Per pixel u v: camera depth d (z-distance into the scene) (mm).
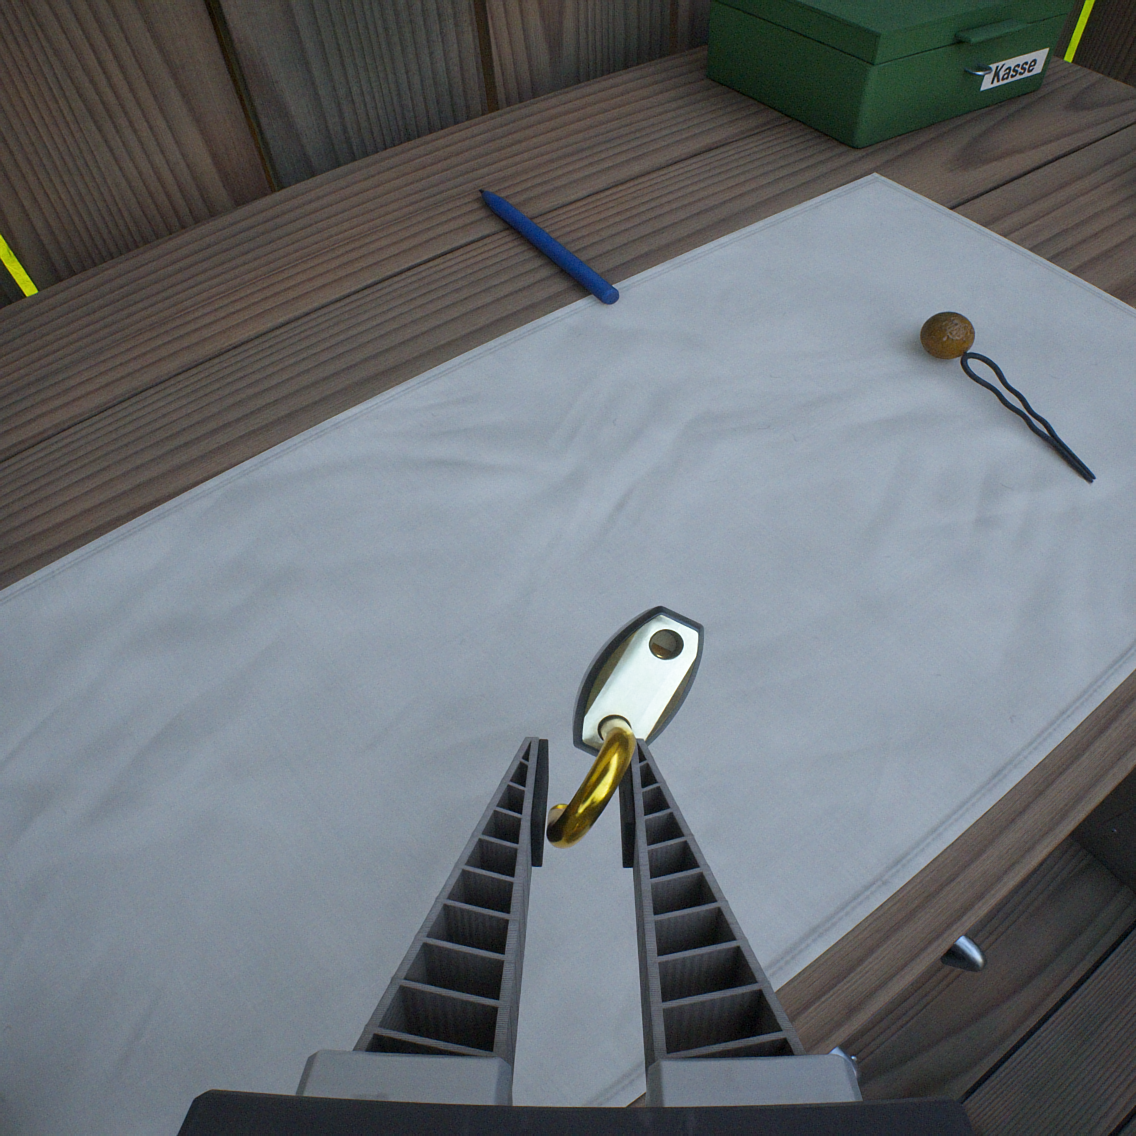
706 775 288
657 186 506
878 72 483
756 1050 110
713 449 375
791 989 246
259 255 478
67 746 299
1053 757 287
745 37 543
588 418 388
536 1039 239
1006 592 327
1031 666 308
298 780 291
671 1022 118
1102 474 362
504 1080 102
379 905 264
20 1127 223
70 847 276
